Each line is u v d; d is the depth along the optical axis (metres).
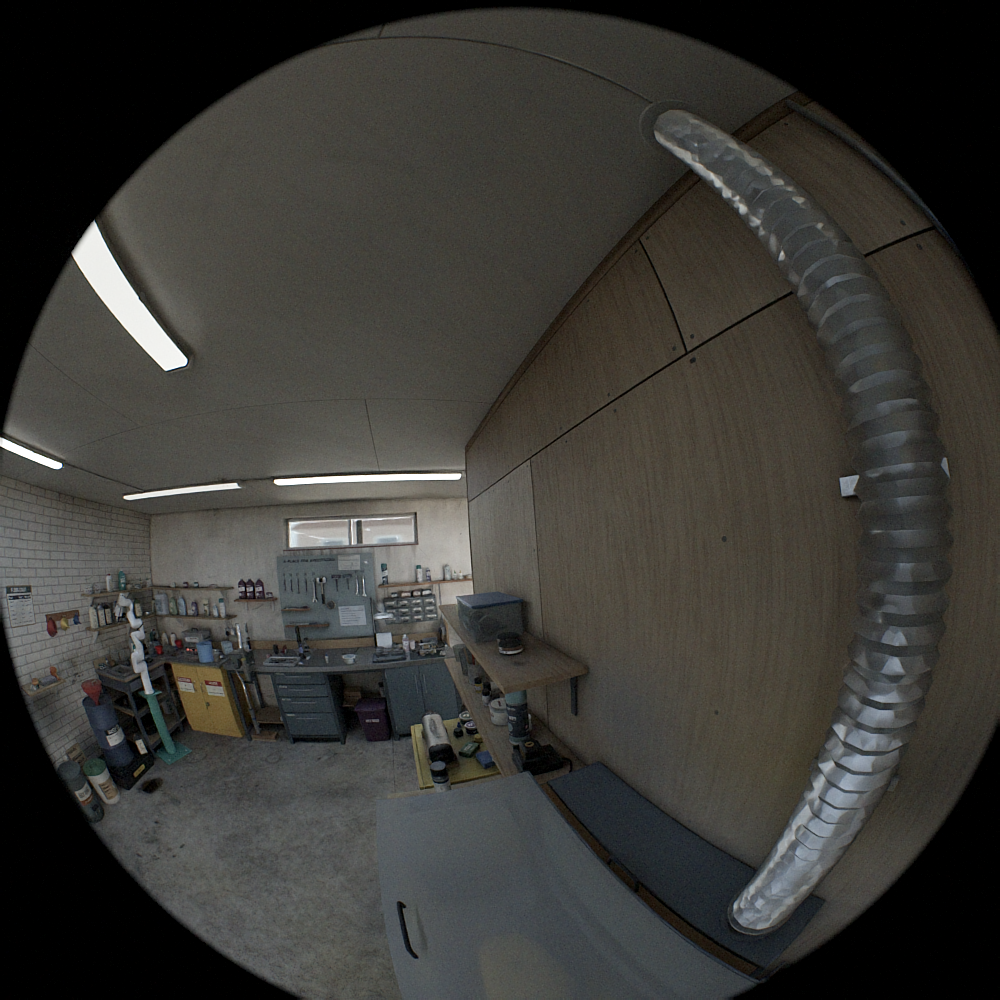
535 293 0.633
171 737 1.301
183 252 0.182
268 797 1.253
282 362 0.711
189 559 2.310
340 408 1.112
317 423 1.200
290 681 2.209
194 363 0.522
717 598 0.370
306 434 1.288
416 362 0.895
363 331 0.688
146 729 1.003
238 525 2.626
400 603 3.257
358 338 0.713
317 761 1.929
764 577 0.301
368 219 0.343
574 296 0.631
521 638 0.958
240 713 1.919
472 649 0.872
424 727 1.314
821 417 0.214
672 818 0.369
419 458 1.955
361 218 0.336
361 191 0.273
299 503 2.937
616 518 0.582
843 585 0.201
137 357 0.335
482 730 0.893
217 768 1.288
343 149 0.169
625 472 0.549
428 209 0.354
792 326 0.216
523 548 1.031
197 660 1.872
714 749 0.333
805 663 0.233
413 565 3.361
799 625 0.249
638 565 0.528
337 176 0.221
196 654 1.948
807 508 0.245
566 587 0.774
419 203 0.336
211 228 0.181
